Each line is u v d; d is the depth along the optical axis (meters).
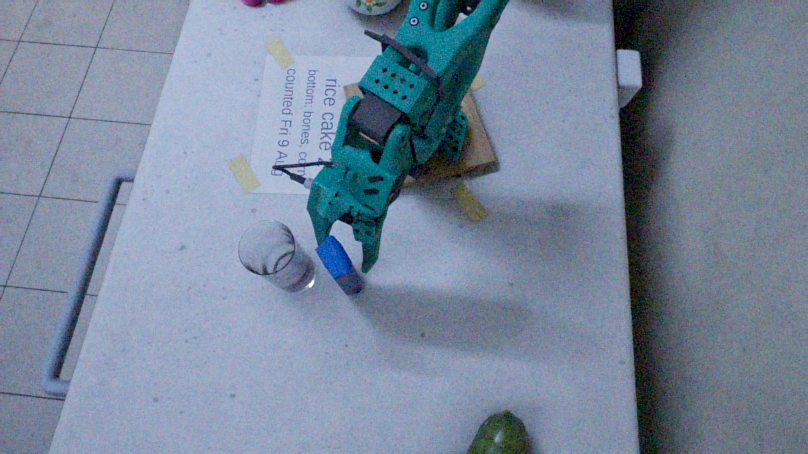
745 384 0.488
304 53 0.595
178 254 0.509
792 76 0.464
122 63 1.624
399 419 0.452
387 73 0.327
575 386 0.461
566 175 0.536
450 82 0.384
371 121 0.328
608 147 0.547
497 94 0.572
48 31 1.673
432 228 0.516
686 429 0.580
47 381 0.487
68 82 1.600
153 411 0.457
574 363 0.468
